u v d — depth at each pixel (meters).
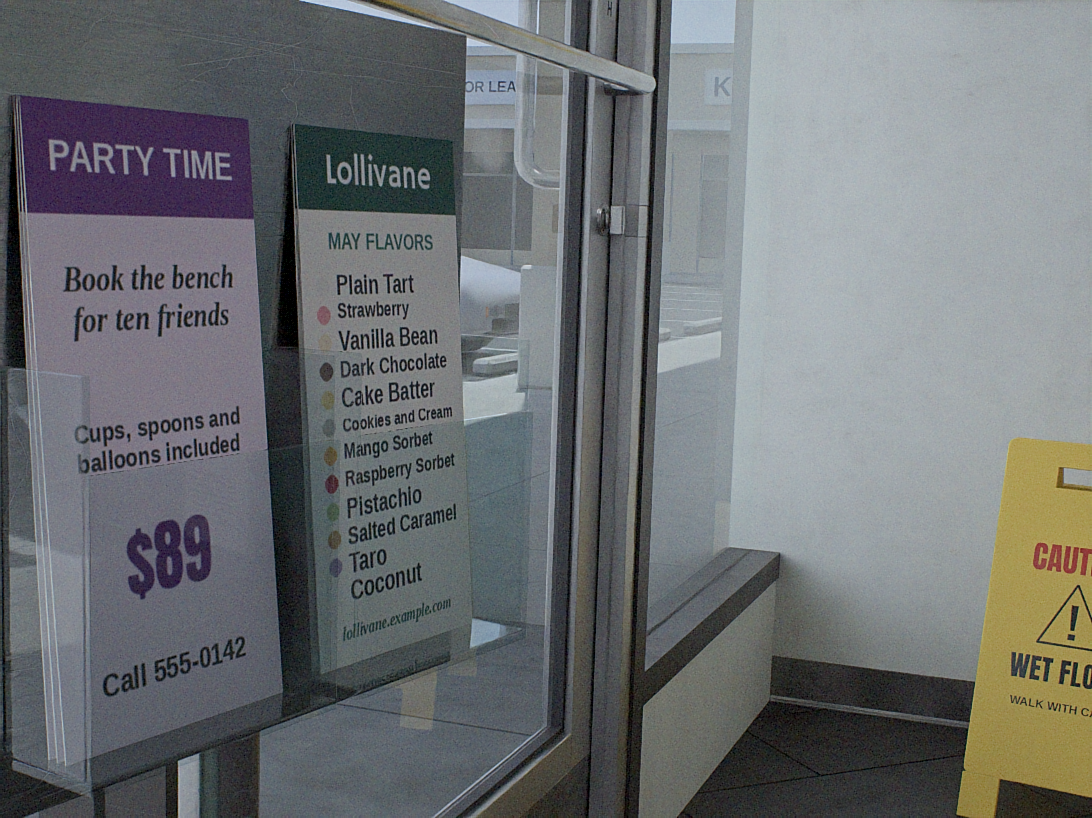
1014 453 2.482
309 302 0.575
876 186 2.833
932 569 2.863
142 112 0.503
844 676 2.939
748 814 2.401
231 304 0.537
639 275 1.990
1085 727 2.344
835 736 2.790
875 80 2.814
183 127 0.518
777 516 2.963
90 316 0.484
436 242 0.641
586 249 1.908
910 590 2.882
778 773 2.589
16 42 0.462
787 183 2.893
